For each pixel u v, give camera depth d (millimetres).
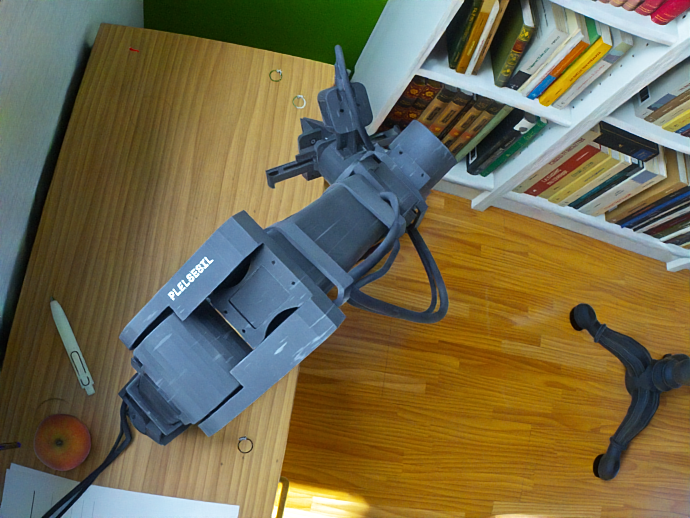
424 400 1250
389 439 1228
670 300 1312
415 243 516
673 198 1033
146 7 1318
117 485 693
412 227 528
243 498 690
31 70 657
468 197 1360
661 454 1201
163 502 687
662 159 981
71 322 742
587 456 1207
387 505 1192
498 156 1150
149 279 756
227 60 840
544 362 1270
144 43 846
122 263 761
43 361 729
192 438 708
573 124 913
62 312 732
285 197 786
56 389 721
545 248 1344
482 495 1192
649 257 1344
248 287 336
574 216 1245
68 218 776
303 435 1232
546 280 1322
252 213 780
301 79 833
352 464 1215
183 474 697
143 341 345
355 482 1205
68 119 885
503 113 1009
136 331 347
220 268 319
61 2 698
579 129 911
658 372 1067
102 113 815
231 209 781
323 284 330
